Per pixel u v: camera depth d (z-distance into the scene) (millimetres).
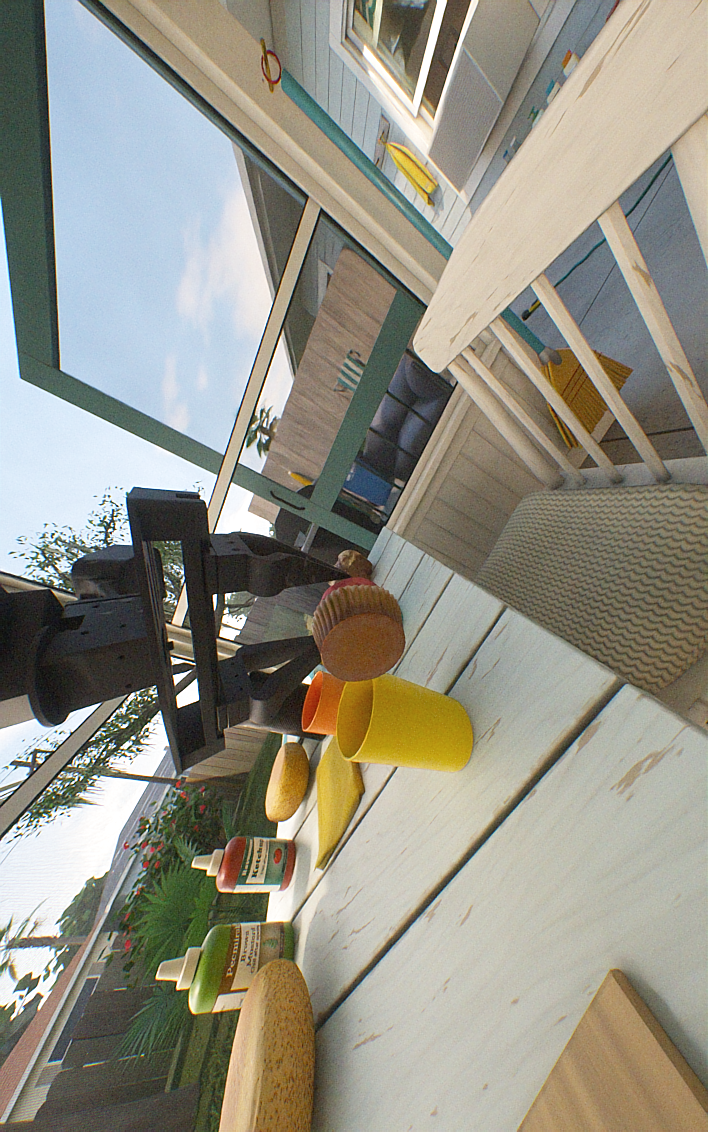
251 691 145
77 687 97
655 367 884
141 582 88
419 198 2249
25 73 570
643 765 131
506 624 235
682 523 311
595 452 422
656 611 309
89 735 607
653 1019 102
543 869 150
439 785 234
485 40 1337
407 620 397
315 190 633
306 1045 227
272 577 116
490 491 973
